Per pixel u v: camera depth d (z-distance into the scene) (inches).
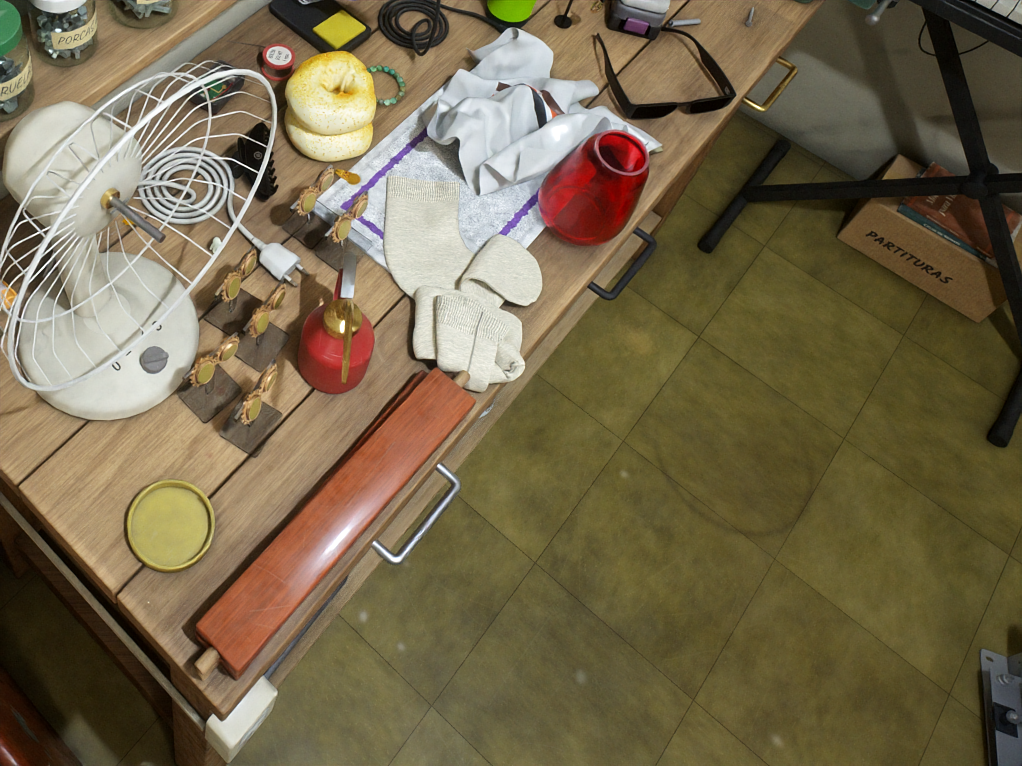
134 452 39.22
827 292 84.79
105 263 43.30
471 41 53.73
